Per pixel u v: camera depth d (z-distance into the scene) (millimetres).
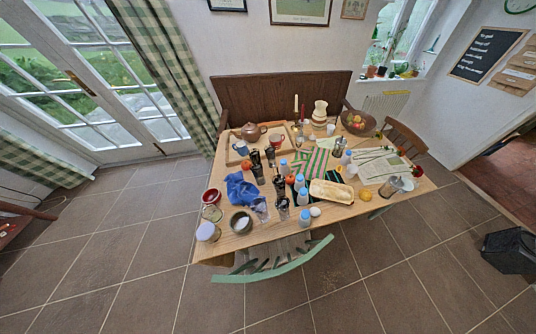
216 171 800
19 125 1125
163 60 995
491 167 1919
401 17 1475
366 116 1171
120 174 1567
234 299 923
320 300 940
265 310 894
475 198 1555
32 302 847
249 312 884
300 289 976
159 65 922
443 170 1840
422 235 1261
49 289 893
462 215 1408
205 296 924
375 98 1756
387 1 1150
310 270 1056
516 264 977
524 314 914
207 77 1196
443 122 1839
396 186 631
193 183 1538
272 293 954
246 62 1199
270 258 755
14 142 1028
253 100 1416
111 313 840
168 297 908
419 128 2165
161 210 1311
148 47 848
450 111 1745
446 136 1831
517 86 1188
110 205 1314
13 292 871
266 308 901
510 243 990
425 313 909
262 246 793
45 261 992
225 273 1017
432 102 1927
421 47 1788
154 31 820
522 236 1011
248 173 802
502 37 1253
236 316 868
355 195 733
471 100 1539
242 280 401
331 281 1014
